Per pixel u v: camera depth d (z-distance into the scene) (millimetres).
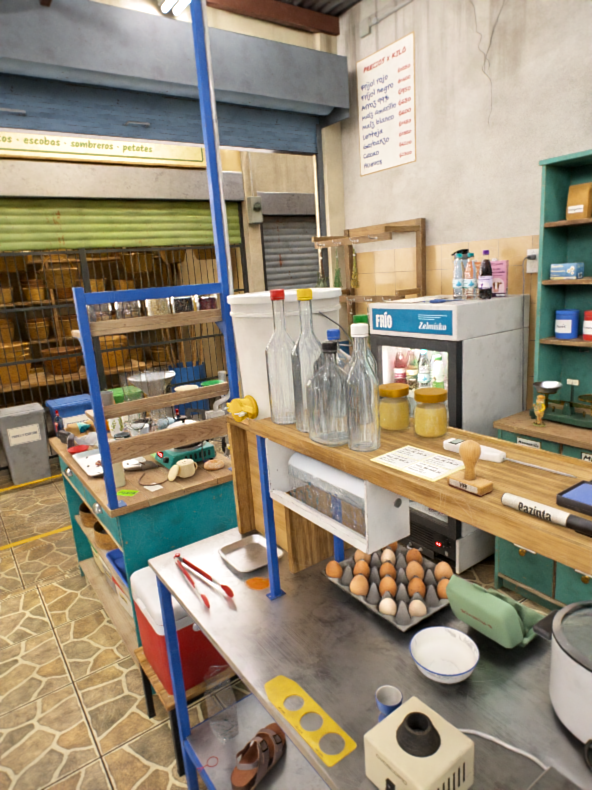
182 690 1614
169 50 2699
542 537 629
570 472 810
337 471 1057
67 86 2735
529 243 2731
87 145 4758
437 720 826
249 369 1384
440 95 2999
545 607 2496
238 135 3328
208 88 1865
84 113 2803
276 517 1529
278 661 1092
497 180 2811
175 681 1594
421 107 3120
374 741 797
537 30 2498
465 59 2830
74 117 2780
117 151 4912
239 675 1082
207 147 1900
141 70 2636
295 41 3485
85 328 1750
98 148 4814
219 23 3174
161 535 2049
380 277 3670
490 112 2770
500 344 2643
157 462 2365
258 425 1171
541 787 750
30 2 2326
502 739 880
